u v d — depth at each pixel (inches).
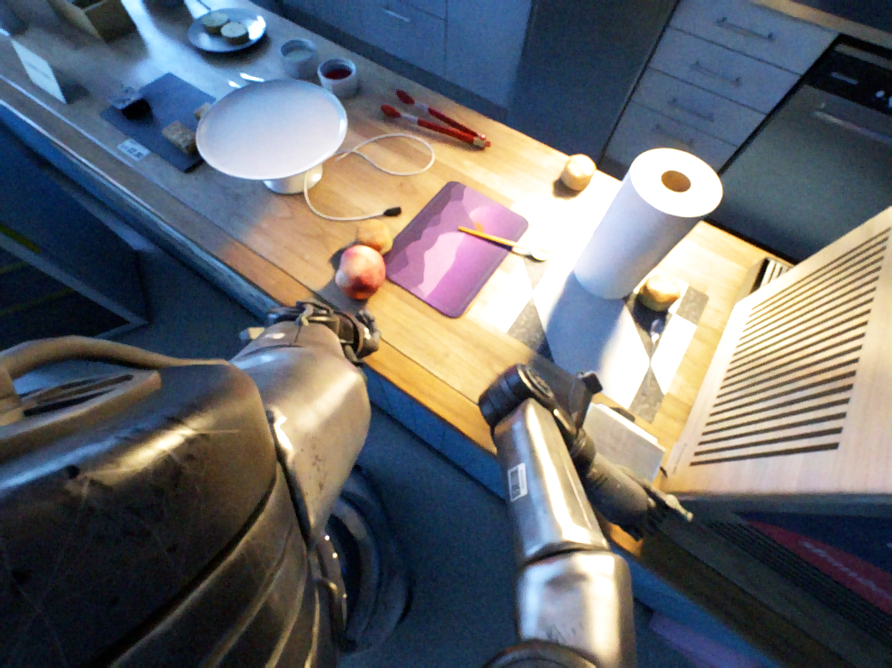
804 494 12.75
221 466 2.53
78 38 39.24
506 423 14.87
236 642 2.46
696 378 25.46
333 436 5.31
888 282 14.82
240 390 3.09
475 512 53.89
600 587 8.97
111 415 2.56
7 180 46.71
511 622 48.66
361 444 6.63
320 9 91.00
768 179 62.04
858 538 12.55
